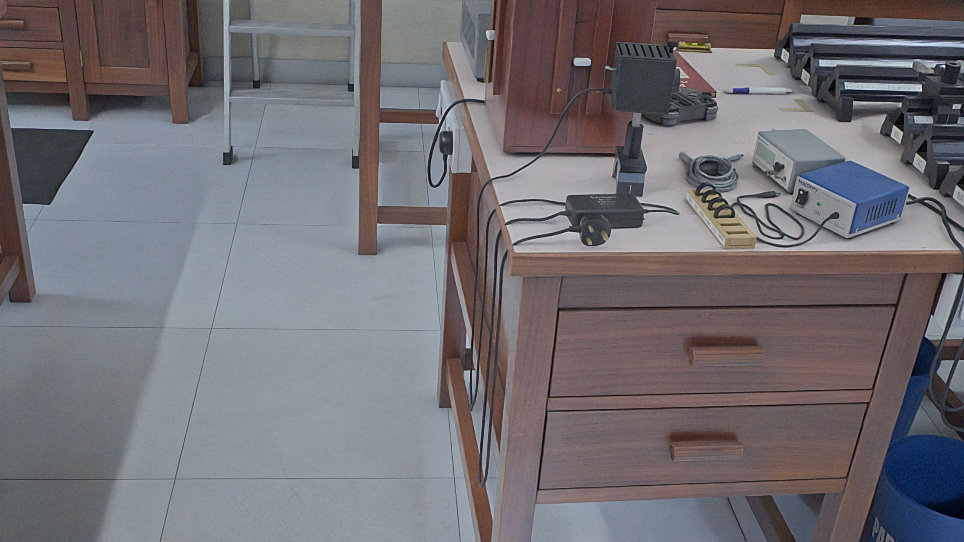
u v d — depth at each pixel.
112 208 3.427
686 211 1.632
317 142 3.985
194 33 4.288
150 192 3.542
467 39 2.121
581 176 1.718
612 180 1.713
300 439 2.497
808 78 2.140
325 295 3.055
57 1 3.798
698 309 1.597
